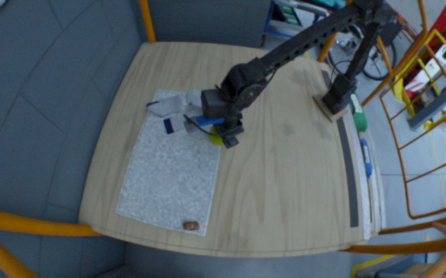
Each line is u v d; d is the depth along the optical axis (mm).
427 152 1270
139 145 627
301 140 669
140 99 720
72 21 369
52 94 372
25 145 290
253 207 558
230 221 537
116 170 586
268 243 508
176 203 549
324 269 858
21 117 271
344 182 599
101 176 572
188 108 702
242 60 845
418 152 1261
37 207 321
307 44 353
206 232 519
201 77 782
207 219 533
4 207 206
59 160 426
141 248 899
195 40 1069
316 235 516
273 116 710
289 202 566
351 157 645
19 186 265
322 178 605
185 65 813
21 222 212
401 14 1379
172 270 857
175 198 556
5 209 208
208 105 415
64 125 441
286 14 1685
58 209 409
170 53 851
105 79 636
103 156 605
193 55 847
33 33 245
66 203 451
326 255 899
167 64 814
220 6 841
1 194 203
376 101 1505
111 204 534
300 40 334
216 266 882
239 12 865
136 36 816
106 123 665
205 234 516
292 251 498
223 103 427
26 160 294
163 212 534
